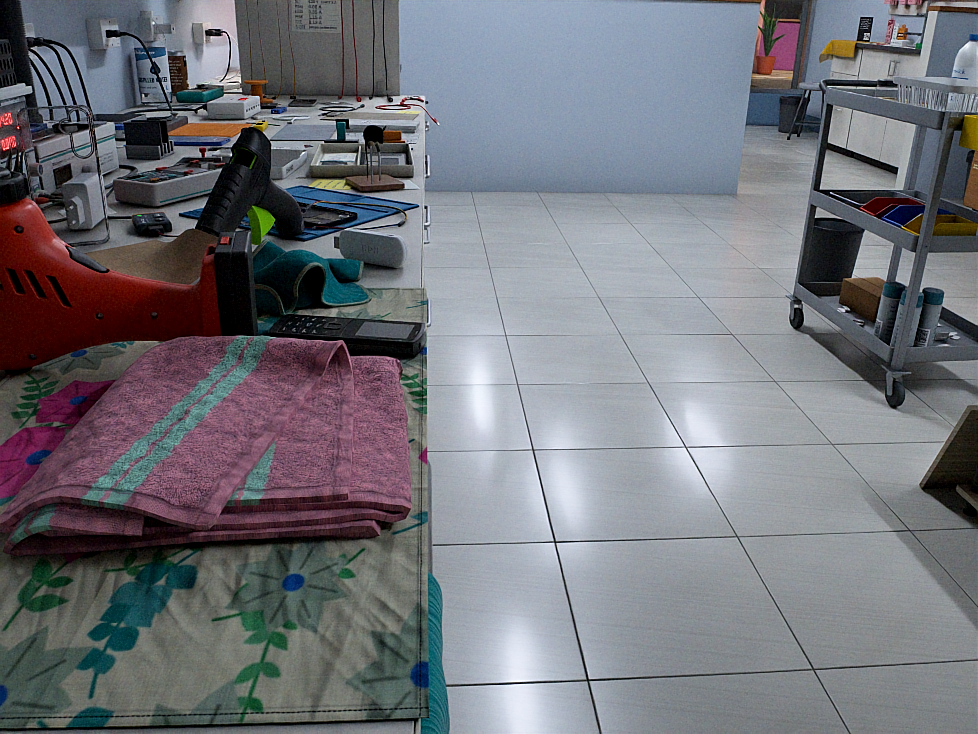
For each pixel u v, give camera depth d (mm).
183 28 2809
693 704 1377
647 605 1608
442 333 2905
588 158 5066
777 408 2419
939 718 1352
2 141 1080
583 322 3038
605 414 2359
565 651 1487
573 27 4764
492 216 4514
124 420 519
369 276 913
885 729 1331
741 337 2938
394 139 1738
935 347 2434
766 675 1440
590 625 1553
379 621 404
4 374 657
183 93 2396
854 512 1921
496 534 1814
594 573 1697
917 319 2436
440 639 544
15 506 466
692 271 3661
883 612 1598
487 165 5038
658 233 4262
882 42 6787
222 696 357
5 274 604
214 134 1811
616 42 4814
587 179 5116
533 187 5111
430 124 4918
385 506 471
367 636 394
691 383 2567
